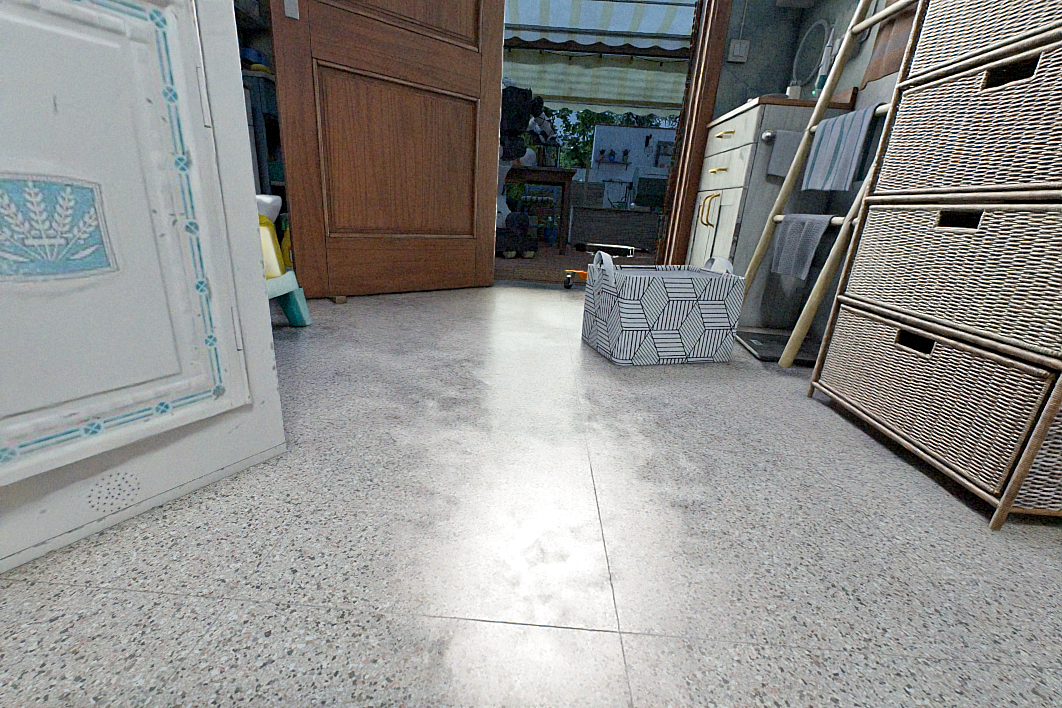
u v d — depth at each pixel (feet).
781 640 1.501
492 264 7.417
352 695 1.248
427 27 5.763
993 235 2.261
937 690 1.370
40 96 1.355
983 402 2.254
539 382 3.577
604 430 2.864
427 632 1.445
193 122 1.709
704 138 6.864
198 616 1.445
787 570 1.808
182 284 1.795
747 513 2.145
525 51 16.241
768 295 5.847
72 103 1.418
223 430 2.089
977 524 2.179
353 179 5.700
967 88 2.461
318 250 5.653
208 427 2.029
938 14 2.687
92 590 1.510
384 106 5.687
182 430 1.940
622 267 4.762
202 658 1.318
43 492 1.597
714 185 6.387
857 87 5.059
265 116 6.189
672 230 7.473
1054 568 1.918
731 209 5.799
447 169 6.468
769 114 5.191
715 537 1.968
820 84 5.178
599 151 27.014
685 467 2.504
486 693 1.277
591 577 1.707
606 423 2.961
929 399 2.555
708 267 4.745
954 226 3.157
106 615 1.427
